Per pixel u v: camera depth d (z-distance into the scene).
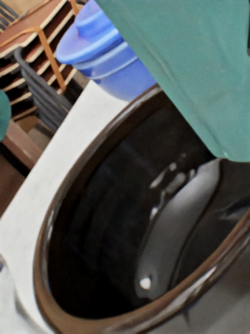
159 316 0.127
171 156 0.240
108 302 0.195
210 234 0.216
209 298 0.126
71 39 0.392
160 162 0.240
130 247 0.221
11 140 1.400
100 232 0.217
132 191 0.234
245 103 0.088
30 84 1.496
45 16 1.576
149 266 0.215
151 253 0.220
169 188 0.238
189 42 0.066
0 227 0.395
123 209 0.229
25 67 1.462
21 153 1.422
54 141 0.462
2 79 1.755
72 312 0.152
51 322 0.152
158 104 0.234
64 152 0.426
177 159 0.240
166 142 0.239
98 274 0.203
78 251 0.203
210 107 0.082
